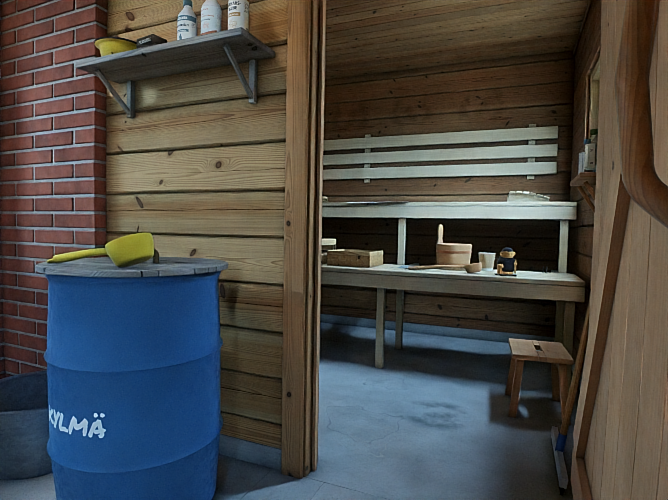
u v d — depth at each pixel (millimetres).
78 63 1558
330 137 3872
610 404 774
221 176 1567
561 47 3049
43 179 1877
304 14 1393
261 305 1521
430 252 3564
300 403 1455
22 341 1972
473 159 3402
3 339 2034
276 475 1486
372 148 3723
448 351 3085
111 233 1839
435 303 3564
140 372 1077
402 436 1791
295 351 1455
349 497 1370
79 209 1781
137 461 1089
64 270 1044
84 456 1074
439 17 2676
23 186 1924
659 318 508
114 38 1520
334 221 3889
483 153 3329
